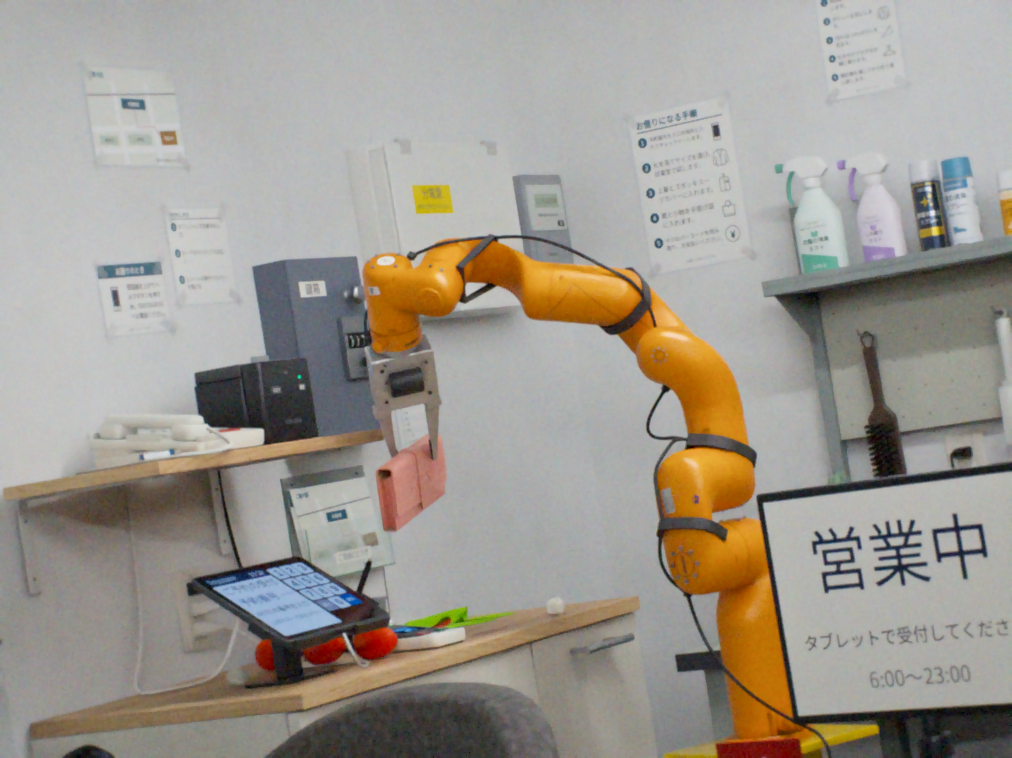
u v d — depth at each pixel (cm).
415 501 393.3
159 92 414.4
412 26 481.1
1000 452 469.1
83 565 382.5
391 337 382.2
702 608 501.8
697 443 367.5
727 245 494.4
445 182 466.4
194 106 421.7
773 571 277.5
